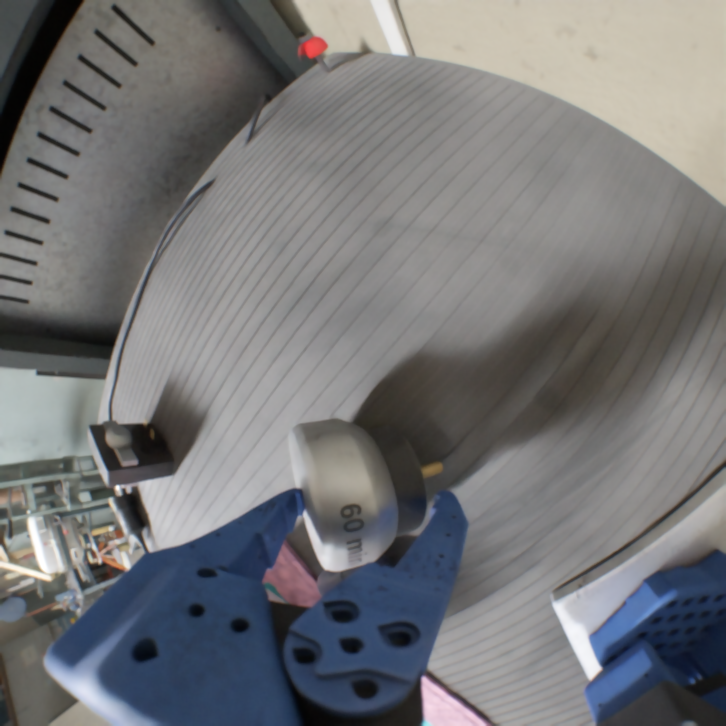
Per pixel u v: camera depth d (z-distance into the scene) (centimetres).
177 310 21.4
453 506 8.3
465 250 13.0
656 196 8.4
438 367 13.1
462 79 13.4
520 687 8.1
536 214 11.7
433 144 14.0
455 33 11.1
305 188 17.1
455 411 12.7
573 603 7.7
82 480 135.7
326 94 18.1
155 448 19.1
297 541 15.2
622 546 8.1
